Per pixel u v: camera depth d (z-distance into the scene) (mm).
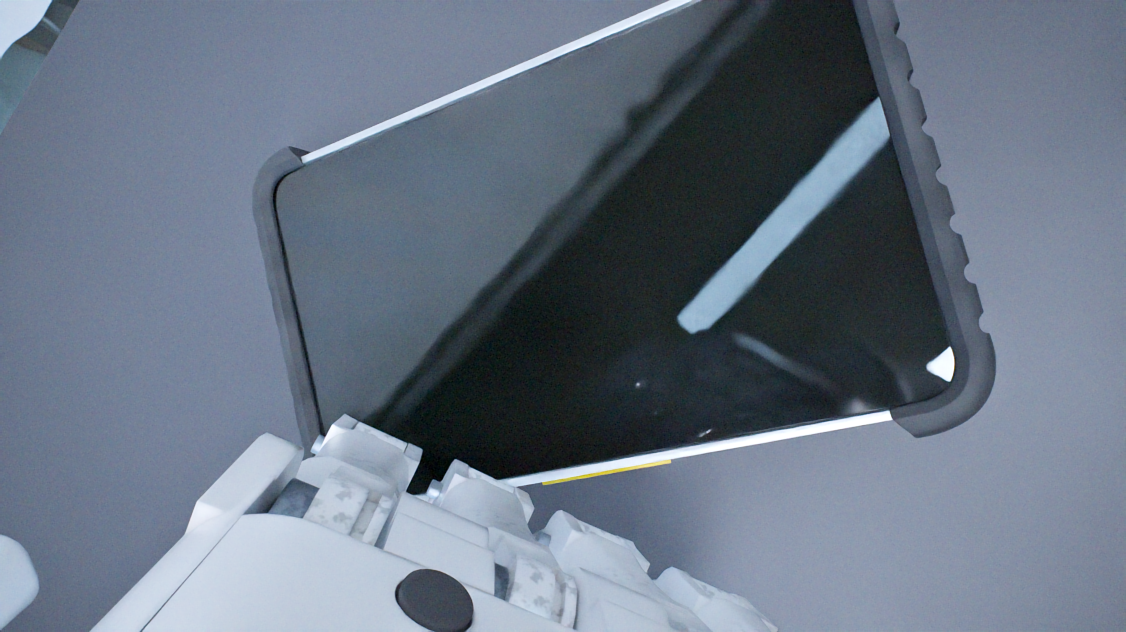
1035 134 192
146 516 317
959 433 199
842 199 178
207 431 303
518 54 250
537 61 207
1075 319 189
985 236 197
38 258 344
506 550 70
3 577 73
